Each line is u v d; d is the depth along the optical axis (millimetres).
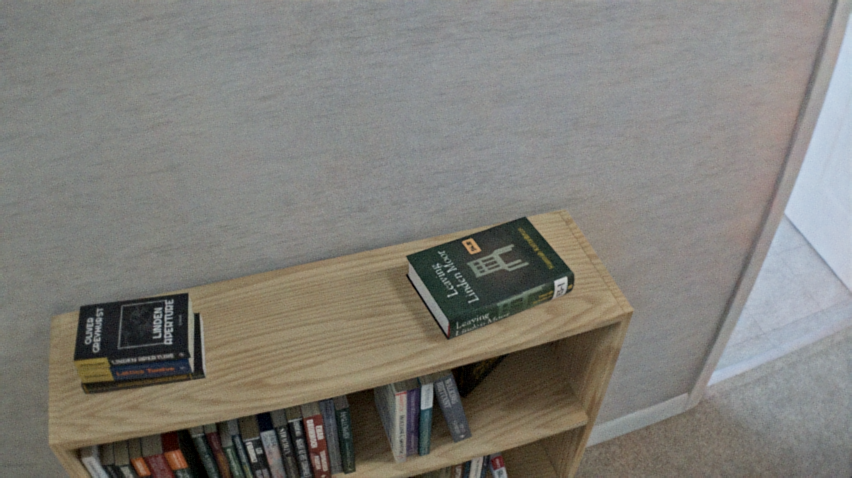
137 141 961
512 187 1237
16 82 839
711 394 2082
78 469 971
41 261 1030
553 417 1308
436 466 1241
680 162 1331
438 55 1025
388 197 1168
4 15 776
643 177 1325
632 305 1587
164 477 1086
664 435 1982
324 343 1065
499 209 1261
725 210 1477
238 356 1043
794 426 1974
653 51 1136
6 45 802
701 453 1929
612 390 1815
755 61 1220
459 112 1102
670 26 1112
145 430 946
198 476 1184
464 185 1201
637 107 1206
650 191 1357
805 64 1267
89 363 940
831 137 2343
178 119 961
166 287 1144
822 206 2462
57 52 836
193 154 1005
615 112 1198
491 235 1174
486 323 1081
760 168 1426
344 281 1156
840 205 2369
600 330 1203
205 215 1079
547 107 1147
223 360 1036
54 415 946
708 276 1620
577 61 1105
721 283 1662
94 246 1047
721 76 1219
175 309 1010
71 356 1028
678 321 1704
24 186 940
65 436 922
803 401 2041
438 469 1339
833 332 2245
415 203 1194
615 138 1237
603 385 1237
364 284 1152
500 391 1353
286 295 1133
